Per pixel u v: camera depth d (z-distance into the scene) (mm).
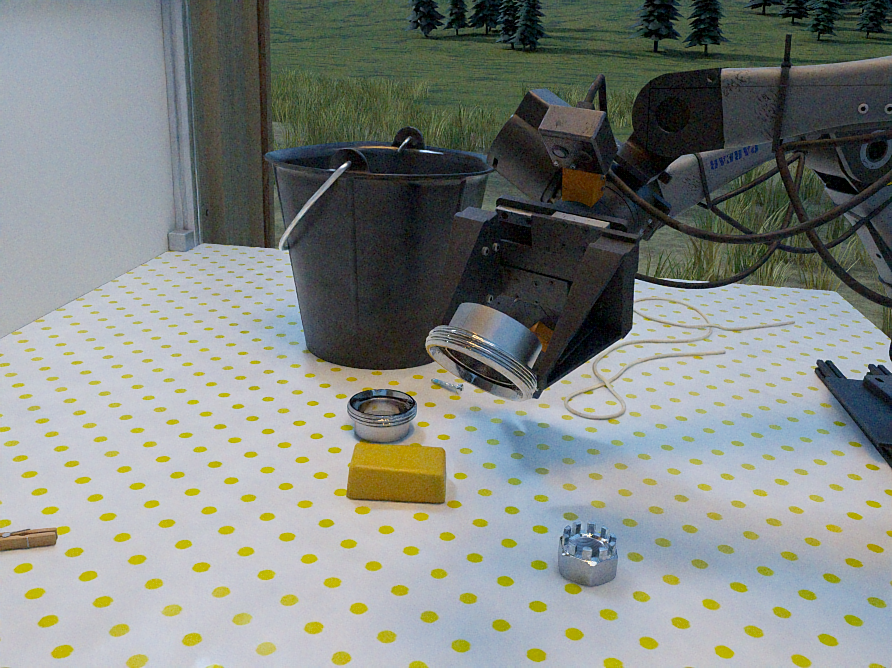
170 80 1551
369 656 583
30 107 1155
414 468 776
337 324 1068
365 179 962
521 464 862
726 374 1133
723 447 921
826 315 1418
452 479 825
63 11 1213
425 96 17431
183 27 1519
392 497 777
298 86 17980
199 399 976
